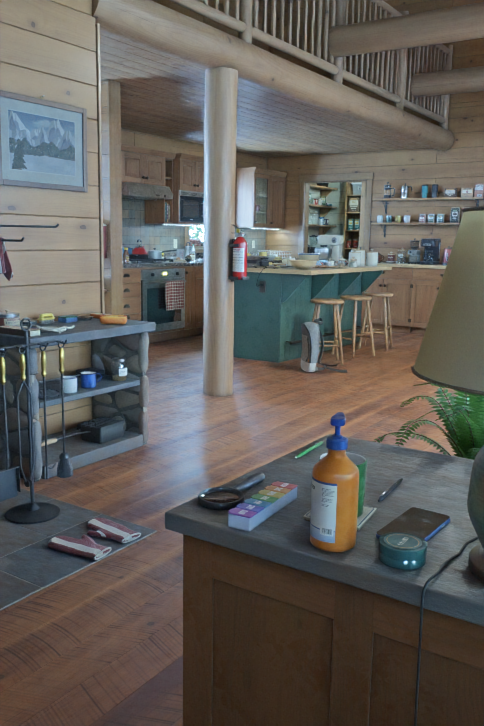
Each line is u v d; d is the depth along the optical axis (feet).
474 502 3.237
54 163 12.663
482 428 5.694
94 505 10.435
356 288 27.193
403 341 28.358
